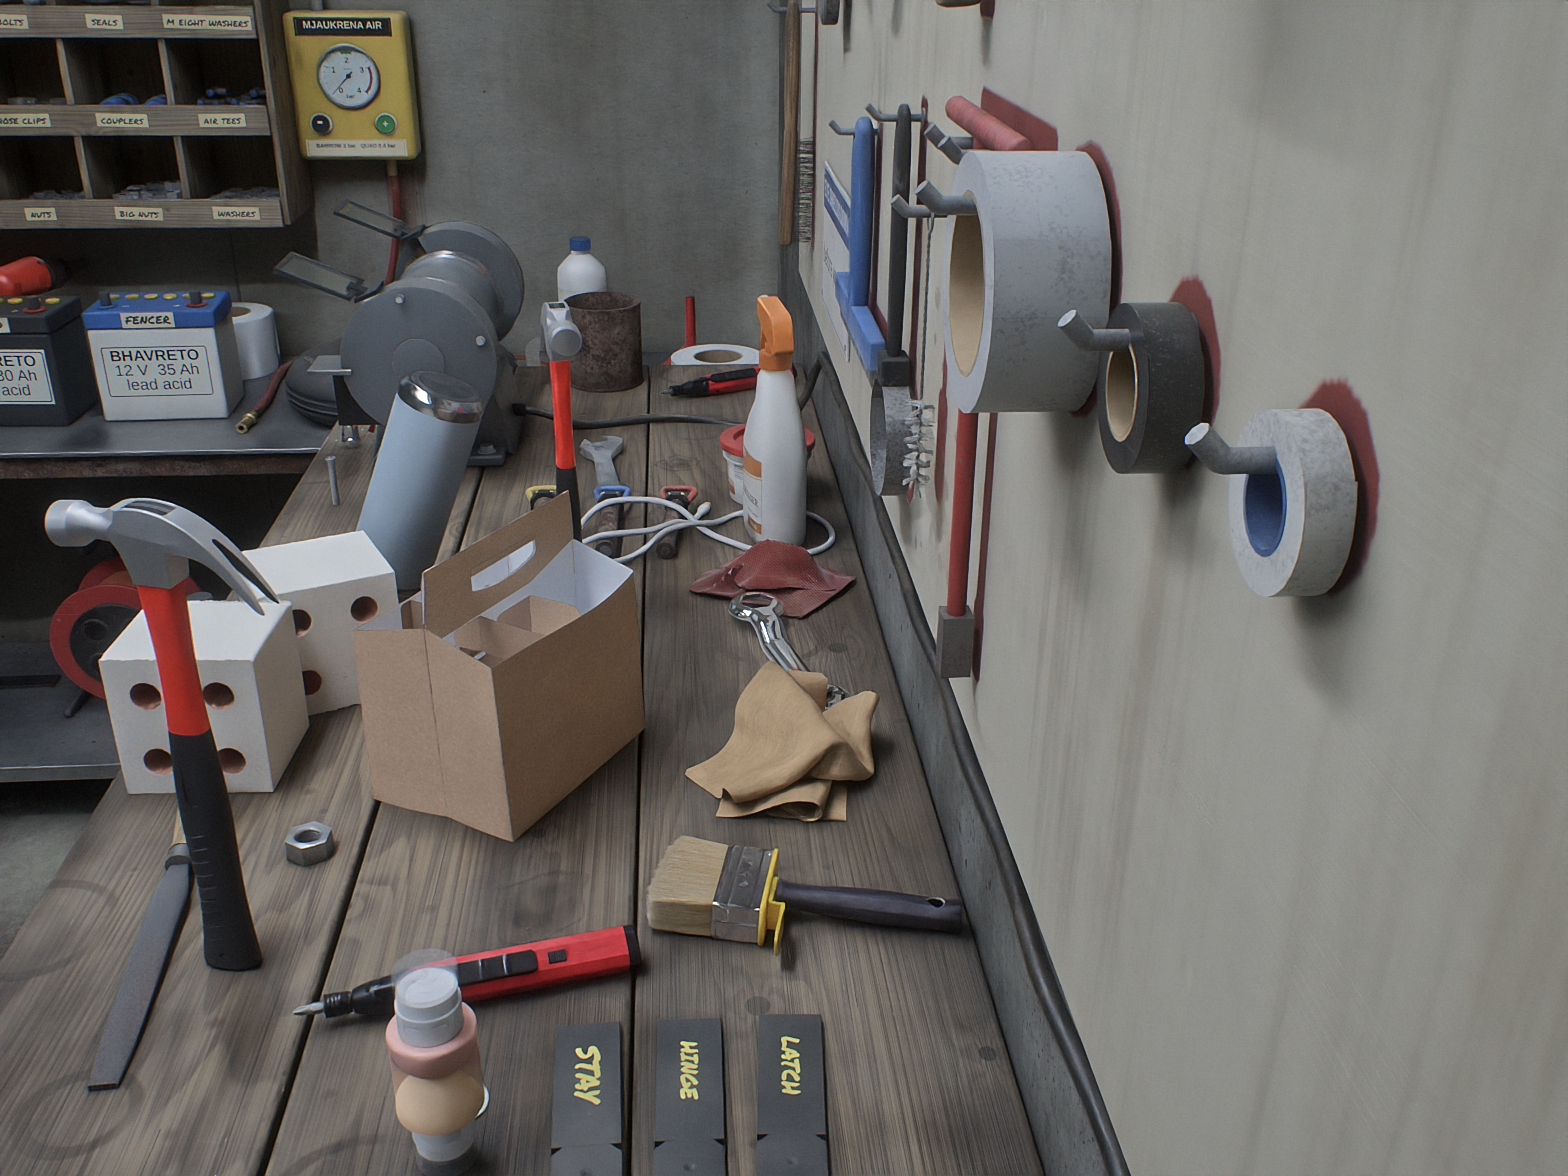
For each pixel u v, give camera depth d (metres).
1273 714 0.443
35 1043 0.900
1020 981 0.878
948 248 0.672
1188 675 0.516
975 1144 0.836
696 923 0.993
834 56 1.557
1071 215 0.583
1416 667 0.356
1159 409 0.483
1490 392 0.321
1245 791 0.467
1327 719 0.406
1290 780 0.432
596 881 1.056
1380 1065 0.380
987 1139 0.840
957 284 0.670
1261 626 0.450
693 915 0.990
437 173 2.618
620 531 1.562
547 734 1.114
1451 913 0.343
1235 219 0.463
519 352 2.771
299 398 2.339
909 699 1.280
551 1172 0.807
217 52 2.488
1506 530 0.316
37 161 2.540
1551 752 0.301
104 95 2.466
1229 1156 0.488
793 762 1.135
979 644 0.874
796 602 1.458
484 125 2.589
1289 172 0.422
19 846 2.597
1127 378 0.527
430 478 1.341
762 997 0.946
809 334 2.135
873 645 1.396
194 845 0.921
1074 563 0.662
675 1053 0.892
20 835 2.628
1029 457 0.741
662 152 2.634
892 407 1.075
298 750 1.212
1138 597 0.570
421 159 2.605
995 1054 0.902
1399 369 0.361
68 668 2.604
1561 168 0.293
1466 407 0.331
